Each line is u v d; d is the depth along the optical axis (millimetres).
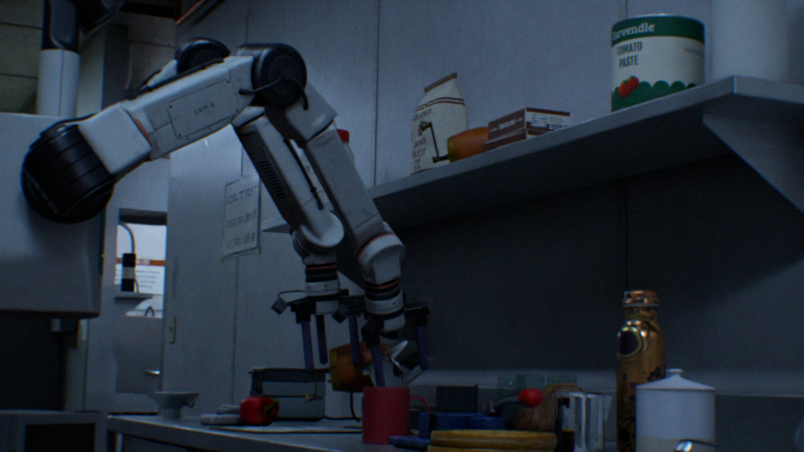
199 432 2586
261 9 4662
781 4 1941
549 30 2813
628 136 2086
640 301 2042
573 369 2624
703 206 2285
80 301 1918
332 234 2401
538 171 2448
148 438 2950
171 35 6996
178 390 5270
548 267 2742
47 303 1905
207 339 4956
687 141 2118
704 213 2281
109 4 2041
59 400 7150
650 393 1872
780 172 1948
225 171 4911
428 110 2885
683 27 2103
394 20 3576
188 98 1899
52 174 1769
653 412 1865
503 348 2889
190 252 5265
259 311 4426
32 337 7133
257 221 4509
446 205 2945
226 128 4942
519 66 2921
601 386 2529
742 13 1929
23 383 7085
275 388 3250
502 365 2887
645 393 1880
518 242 2864
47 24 2054
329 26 4028
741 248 2184
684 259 2322
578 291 2629
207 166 5137
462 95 3166
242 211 4671
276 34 4488
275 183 2363
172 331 5401
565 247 2687
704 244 2274
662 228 2389
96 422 5313
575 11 2722
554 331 2700
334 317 2298
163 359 5515
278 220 3430
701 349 2259
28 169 1785
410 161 3410
